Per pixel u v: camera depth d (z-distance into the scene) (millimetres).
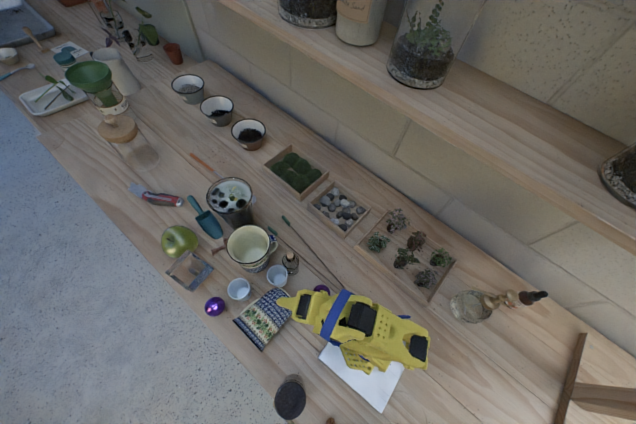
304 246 660
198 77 852
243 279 546
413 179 717
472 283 657
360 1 375
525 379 562
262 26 467
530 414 532
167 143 776
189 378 1254
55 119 853
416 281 599
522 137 366
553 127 384
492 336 599
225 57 935
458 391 539
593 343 593
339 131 790
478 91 410
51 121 847
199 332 1353
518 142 360
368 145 746
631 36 316
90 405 1170
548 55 376
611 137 389
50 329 1294
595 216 311
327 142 843
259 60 819
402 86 396
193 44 1000
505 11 375
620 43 325
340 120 755
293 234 673
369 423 498
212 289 588
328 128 815
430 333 589
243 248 602
